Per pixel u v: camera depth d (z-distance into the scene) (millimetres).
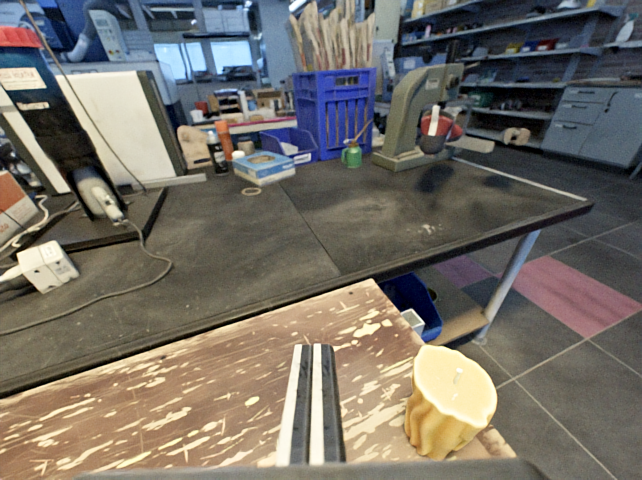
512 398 1012
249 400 339
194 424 319
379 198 864
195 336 429
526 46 3375
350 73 1097
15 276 560
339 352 390
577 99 2895
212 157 1122
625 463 834
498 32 3974
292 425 70
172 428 317
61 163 694
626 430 906
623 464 832
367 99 1184
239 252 645
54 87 638
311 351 107
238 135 2847
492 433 294
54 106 641
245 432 309
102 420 329
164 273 581
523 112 3589
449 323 1115
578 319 1296
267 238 692
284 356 390
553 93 3516
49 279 556
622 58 2862
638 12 2685
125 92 944
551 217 707
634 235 1858
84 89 907
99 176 778
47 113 635
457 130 802
